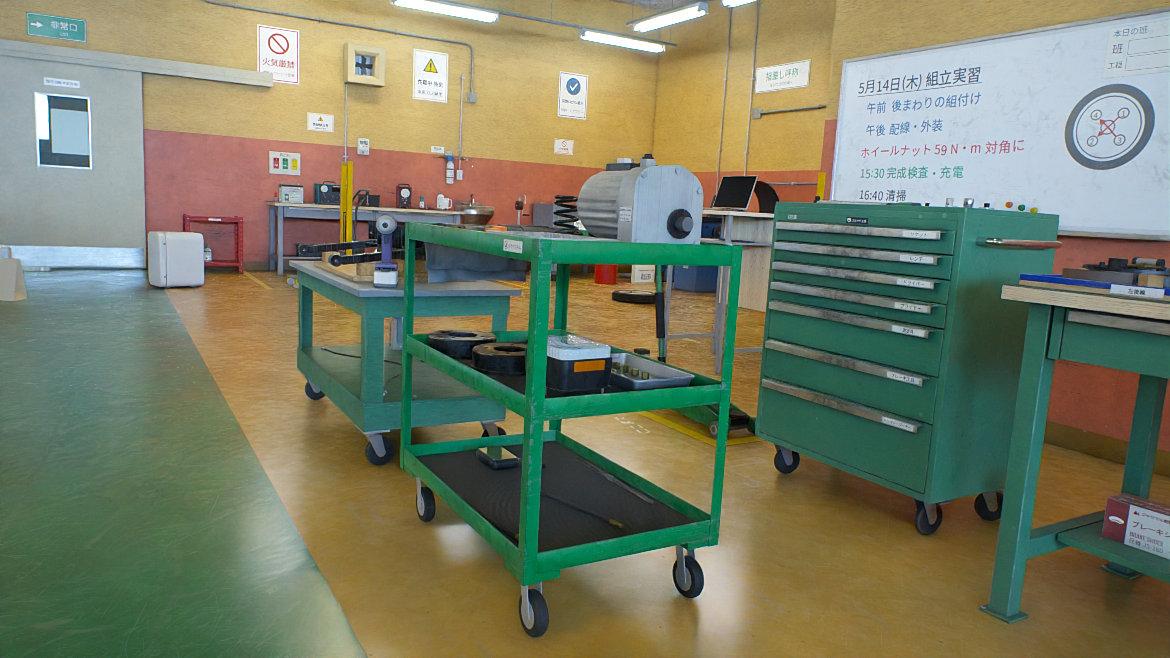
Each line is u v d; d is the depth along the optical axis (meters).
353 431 3.172
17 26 7.895
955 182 3.919
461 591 1.919
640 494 2.123
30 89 7.979
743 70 10.163
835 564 2.188
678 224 1.780
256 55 9.014
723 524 2.428
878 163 4.306
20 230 8.113
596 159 11.443
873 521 2.521
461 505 1.950
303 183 9.475
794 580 2.077
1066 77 3.455
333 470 2.711
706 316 7.399
